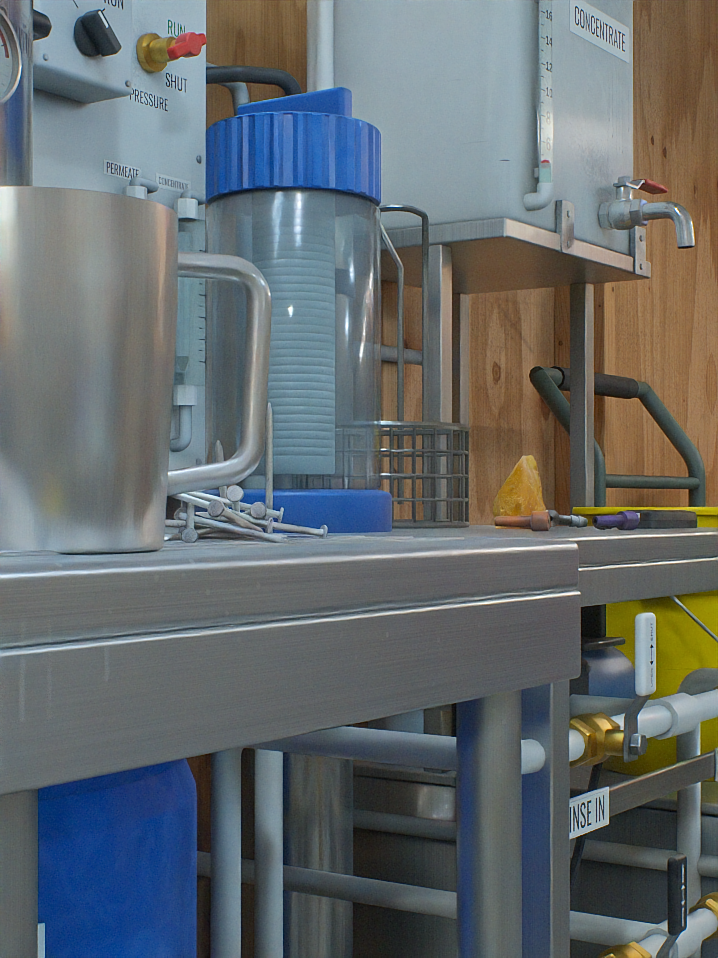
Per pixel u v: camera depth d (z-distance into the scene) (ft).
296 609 2.244
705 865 4.562
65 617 1.862
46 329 2.112
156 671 1.995
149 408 2.217
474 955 2.940
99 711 1.909
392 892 4.208
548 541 2.919
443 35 5.242
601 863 4.831
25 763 1.807
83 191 2.129
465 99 5.192
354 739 3.332
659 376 9.269
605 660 4.255
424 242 4.618
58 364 2.118
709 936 3.965
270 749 3.471
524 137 5.192
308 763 4.841
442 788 5.151
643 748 3.347
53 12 4.187
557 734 3.198
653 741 5.056
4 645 1.790
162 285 2.234
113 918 2.716
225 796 3.530
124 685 1.946
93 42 4.279
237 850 3.542
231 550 2.319
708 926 3.904
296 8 6.310
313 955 4.838
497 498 4.258
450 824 5.056
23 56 3.266
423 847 5.189
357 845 5.335
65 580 1.863
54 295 2.112
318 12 5.372
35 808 1.950
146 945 2.792
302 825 4.835
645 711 3.649
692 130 9.721
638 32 9.064
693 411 9.695
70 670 1.869
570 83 5.476
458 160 5.204
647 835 4.748
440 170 5.242
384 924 5.270
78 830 2.662
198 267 2.395
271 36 6.171
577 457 6.082
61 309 2.116
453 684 2.602
